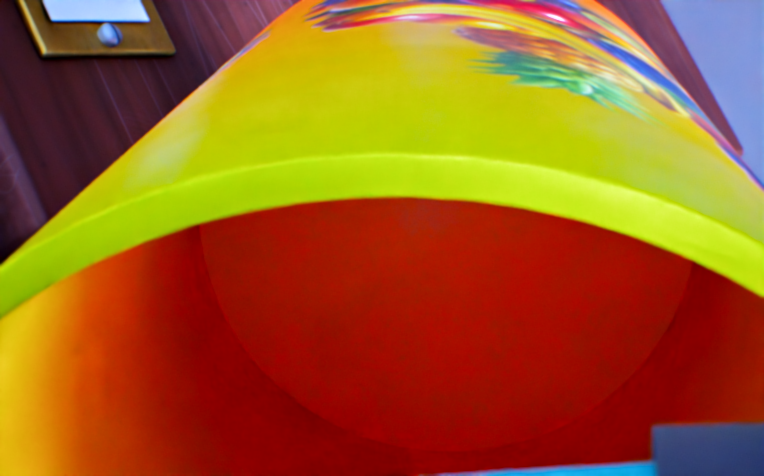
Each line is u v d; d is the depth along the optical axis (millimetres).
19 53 242
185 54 268
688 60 396
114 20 258
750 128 484
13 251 234
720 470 64
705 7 488
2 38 241
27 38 245
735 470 64
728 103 487
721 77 487
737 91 485
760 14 479
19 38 244
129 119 252
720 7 486
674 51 393
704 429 72
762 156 482
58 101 243
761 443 68
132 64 258
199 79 268
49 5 248
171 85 262
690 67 395
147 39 261
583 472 70
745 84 483
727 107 487
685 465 65
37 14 246
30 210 231
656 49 387
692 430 71
